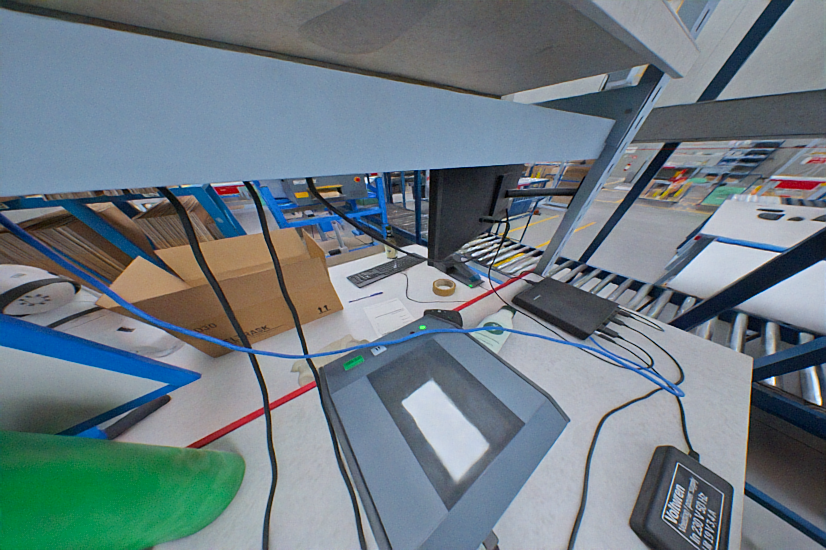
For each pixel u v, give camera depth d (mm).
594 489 252
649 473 257
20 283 409
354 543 219
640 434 300
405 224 2653
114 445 166
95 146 105
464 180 358
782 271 634
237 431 308
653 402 337
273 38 252
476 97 204
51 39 85
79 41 88
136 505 163
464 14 212
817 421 736
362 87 150
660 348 426
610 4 166
